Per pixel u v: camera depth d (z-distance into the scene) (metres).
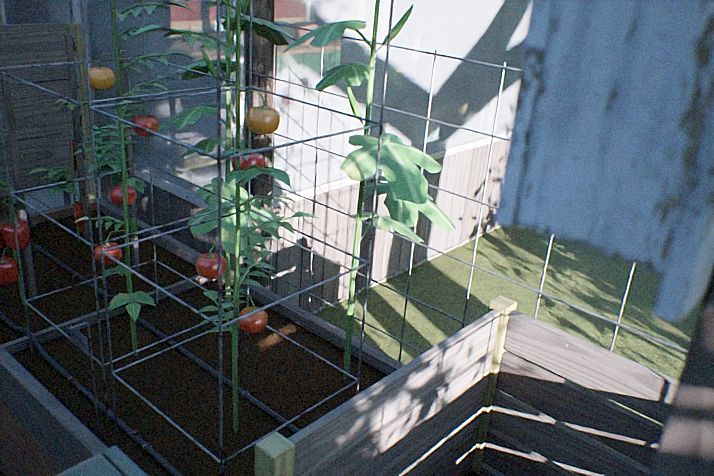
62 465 1.640
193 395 1.745
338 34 1.425
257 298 2.229
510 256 3.749
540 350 1.615
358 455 1.346
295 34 5.104
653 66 0.407
